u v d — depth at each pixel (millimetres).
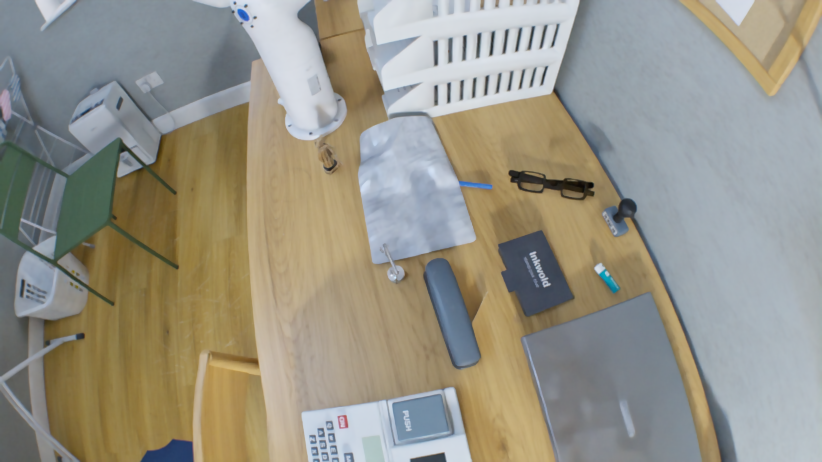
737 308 340
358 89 680
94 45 1078
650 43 385
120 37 1128
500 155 588
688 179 397
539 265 479
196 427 354
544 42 530
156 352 1166
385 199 555
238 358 457
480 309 475
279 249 531
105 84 1284
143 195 1525
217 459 362
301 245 532
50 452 850
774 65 200
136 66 1300
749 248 310
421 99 585
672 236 455
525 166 575
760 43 210
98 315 1237
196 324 1218
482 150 594
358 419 367
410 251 513
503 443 394
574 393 395
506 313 470
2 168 682
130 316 1236
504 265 497
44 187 1415
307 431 373
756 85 245
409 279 500
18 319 1005
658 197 469
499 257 507
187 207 1468
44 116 1187
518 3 449
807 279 220
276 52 460
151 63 1330
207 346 1178
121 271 1336
